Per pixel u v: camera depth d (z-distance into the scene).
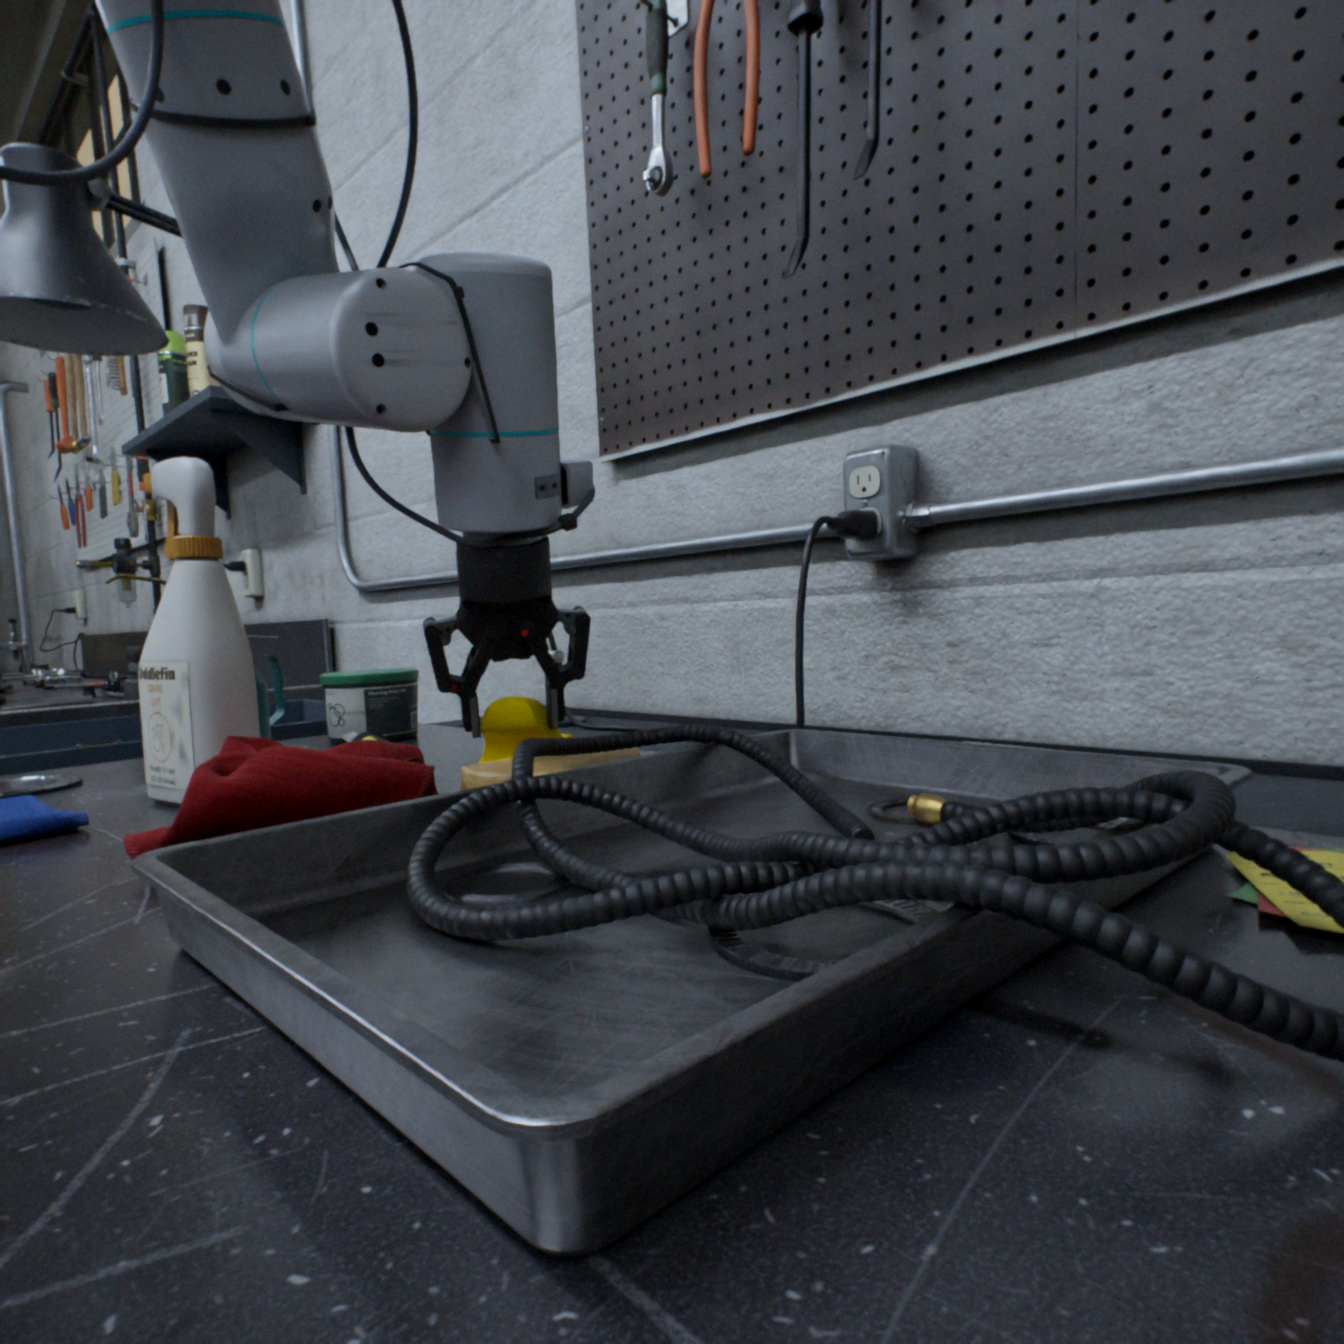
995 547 0.792
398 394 0.570
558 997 0.302
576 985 0.311
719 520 1.035
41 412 3.909
